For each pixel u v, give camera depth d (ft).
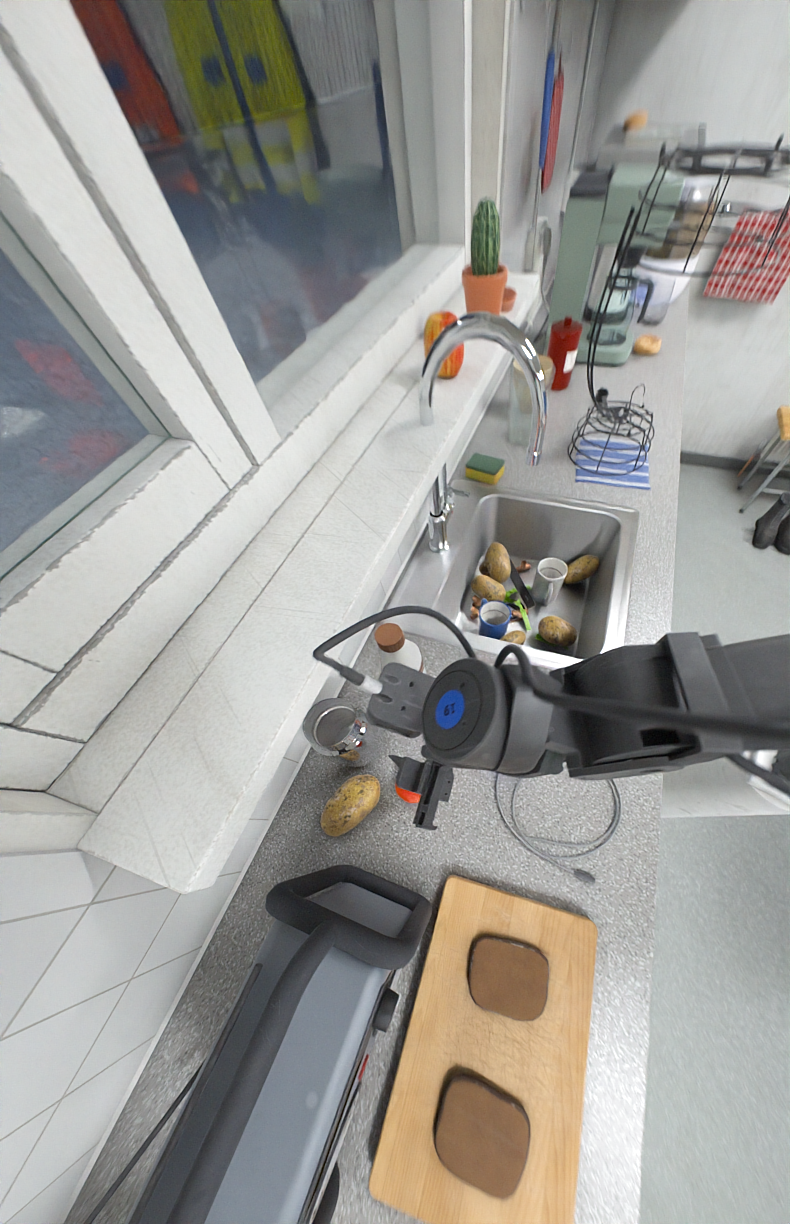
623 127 4.043
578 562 2.707
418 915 1.128
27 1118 0.881
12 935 0.741
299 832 1.562
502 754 0.521
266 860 1.515
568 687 0.651
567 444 2.850
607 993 1.274
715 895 3.885
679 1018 3.431
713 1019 3.419
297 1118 0.739
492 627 2.363
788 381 5.869
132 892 0.995
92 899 0.888
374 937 0.854
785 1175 2.957
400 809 1.593
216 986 1.322
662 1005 3.479
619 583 2.149
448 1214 1.008
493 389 3.221
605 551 2.620
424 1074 1.142
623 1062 1.190
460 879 1.397
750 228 4.532
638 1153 1.096
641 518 2.419
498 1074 1.136
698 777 1.855
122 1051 1.120
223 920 1.419
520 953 1.251
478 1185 1.009
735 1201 2.903
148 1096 1.192
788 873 3.957
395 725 0.699
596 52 3.475
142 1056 1.213
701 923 3.773
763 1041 3.336
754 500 6.835
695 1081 3.229
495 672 0.502
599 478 2.627
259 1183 0.700
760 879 3.940
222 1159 0.605
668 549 2.276
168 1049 1.246
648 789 1.595
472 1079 1.114
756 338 5.542
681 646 0.488
